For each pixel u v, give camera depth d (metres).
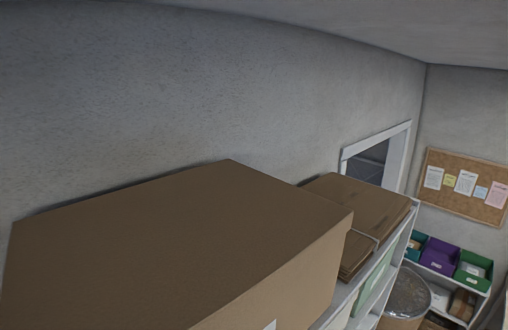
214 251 0.287
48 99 0.354
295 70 0.750
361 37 0.858
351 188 0.823
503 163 1.579
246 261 0.271
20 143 0.338
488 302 1.784
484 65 1.378
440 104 1.869
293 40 0.711
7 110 0.314
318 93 0.862
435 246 2.090
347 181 0.876
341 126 1.035
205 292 0.228
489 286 1.507
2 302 0.185
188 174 0.505
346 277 0.498
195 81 0.537
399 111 1.564
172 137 0.534
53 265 0.244
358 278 0.504
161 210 0.372
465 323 1.684
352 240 0.564
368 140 1.239
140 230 0.322
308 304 0.362
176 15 0.465
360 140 1.195
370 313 0.991
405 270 1.846
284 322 0.322
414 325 1.478
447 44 0.783
